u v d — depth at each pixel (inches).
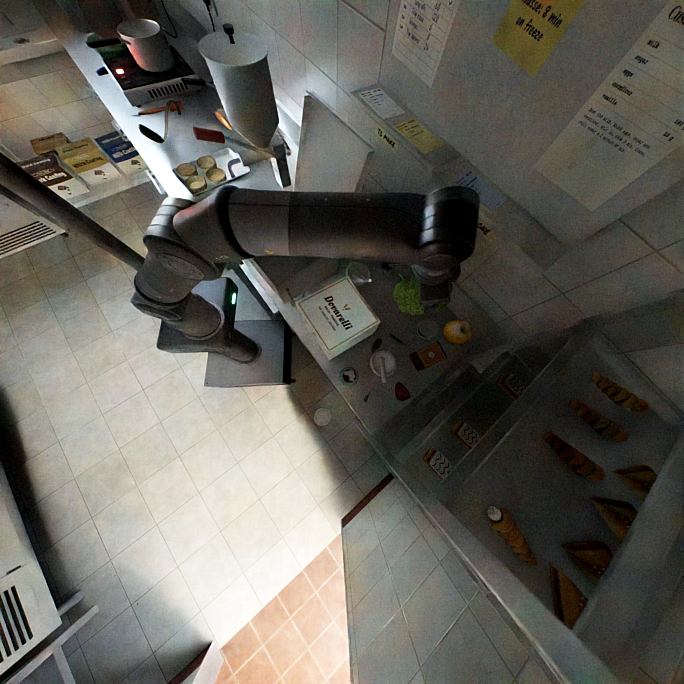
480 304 26.68
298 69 27.56
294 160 36.33
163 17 45.71
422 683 18.25
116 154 59.94
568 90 11.72
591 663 4.43
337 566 48.80
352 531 44.40
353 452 56.11
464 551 8.33
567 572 13.11
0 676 38.63
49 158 55.18
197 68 41.34
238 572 46.77
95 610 42.28
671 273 12.94
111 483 49.12
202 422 54.68
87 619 40.68
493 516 12.65
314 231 8.63
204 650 42.29
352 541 41.59
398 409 25.85
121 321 60.02
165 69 35.97
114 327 59.36
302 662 43.51
